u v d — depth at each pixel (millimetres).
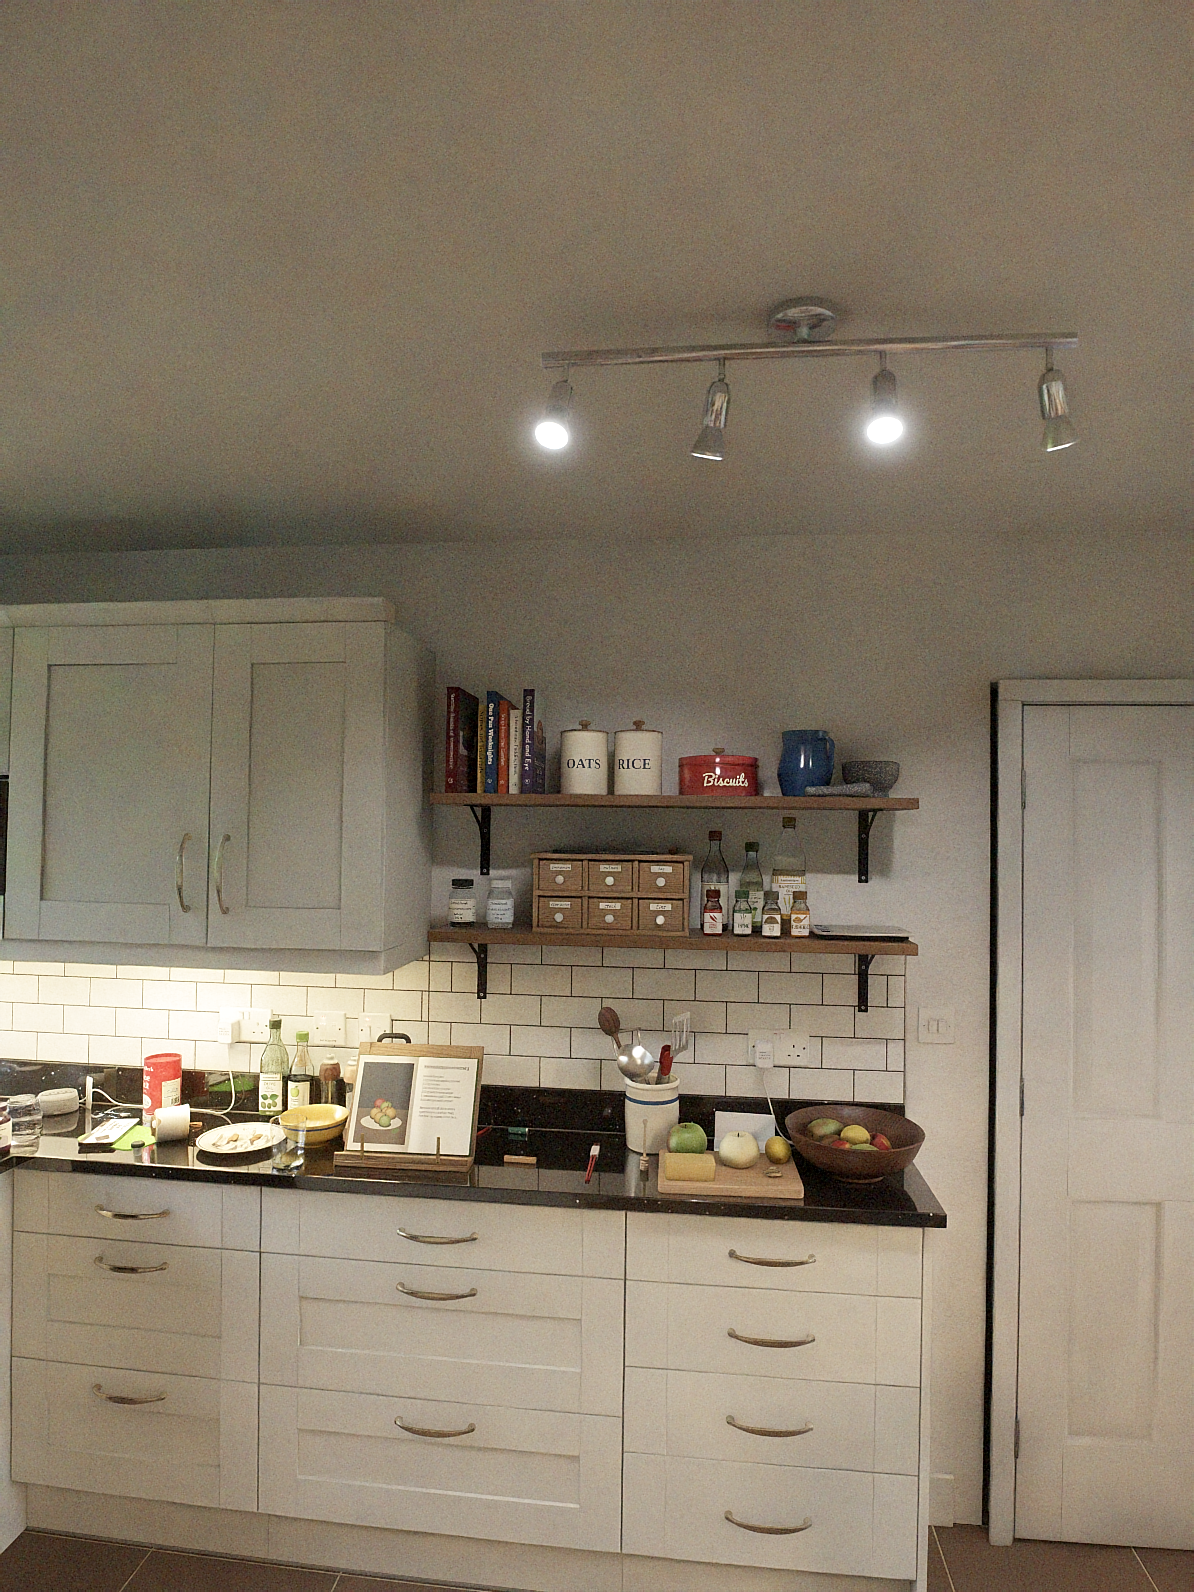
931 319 1244
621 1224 1815
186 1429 1913
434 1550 1887
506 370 1408
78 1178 1950
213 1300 1914
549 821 2225
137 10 772
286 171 973
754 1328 1779
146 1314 1931
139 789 1969
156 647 1967
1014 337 1202
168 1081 2197
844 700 2154
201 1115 2237
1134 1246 2005
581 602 2233
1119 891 2033
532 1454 1828
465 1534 1831
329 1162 1944
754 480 1843
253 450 1722
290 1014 2274
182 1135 2042
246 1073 2276
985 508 1976
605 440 1662
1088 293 1172
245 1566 1913
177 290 1197
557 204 1024
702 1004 2160
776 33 792
